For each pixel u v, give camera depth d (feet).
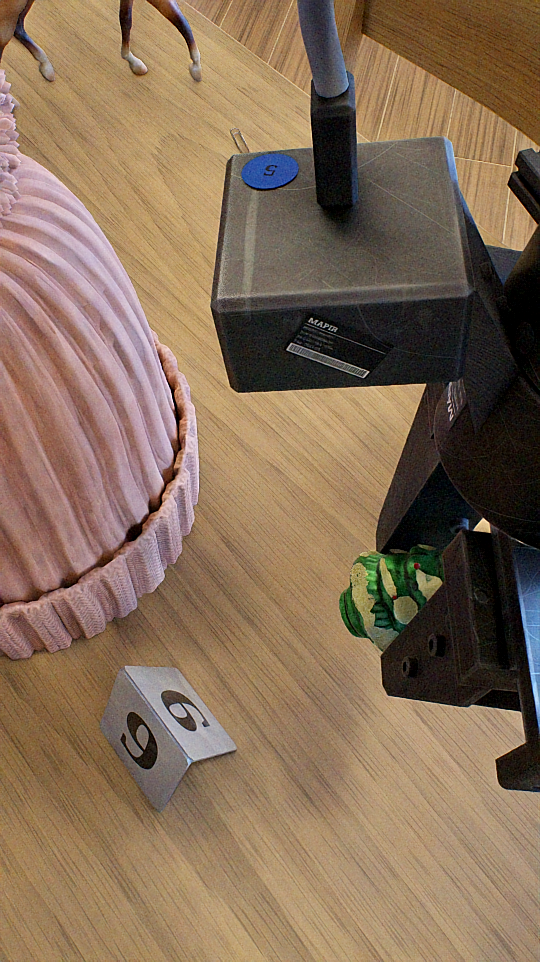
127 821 1.138
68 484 0.975
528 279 0.459
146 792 1.148
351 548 1.359
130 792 1.158
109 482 1.053
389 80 5.995
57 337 0.852
